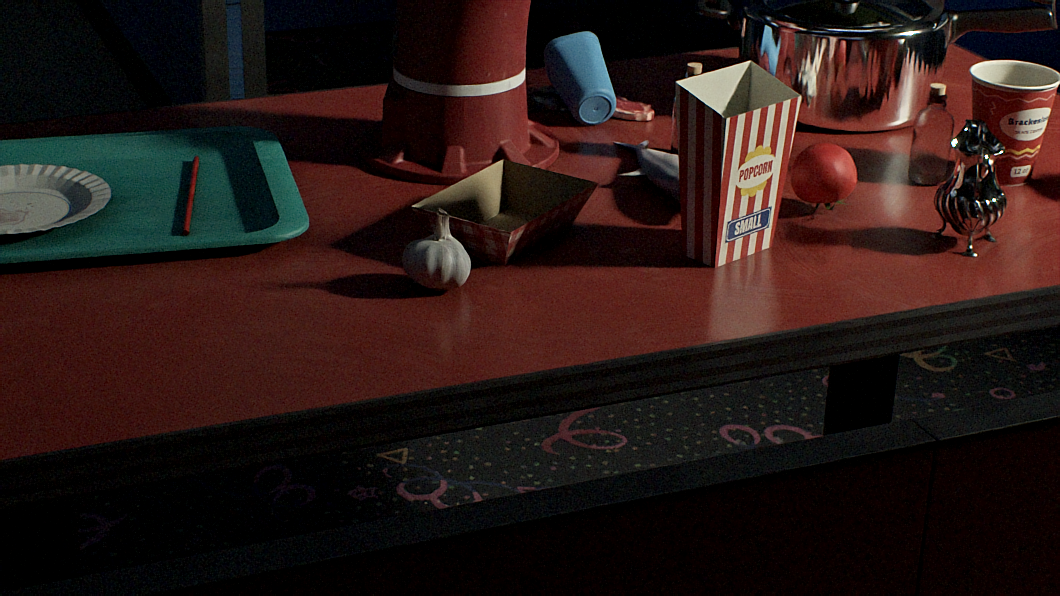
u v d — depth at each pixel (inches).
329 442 55.69
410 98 73.18
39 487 52.62
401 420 56.29
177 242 64.66
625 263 65.70
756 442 114.11
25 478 52.35
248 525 104.17
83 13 198.14
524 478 109.55
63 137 74.31
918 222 69.79
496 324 60.87
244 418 54.62
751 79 66.43
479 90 72.43
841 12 78.42
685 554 42.85
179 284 63.32
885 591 45.80
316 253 66.00
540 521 40.90
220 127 75.77
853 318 61.83
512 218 69.34
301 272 64.44
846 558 44.85
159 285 63.21
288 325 60.50
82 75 178.50
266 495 107.20
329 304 62.06
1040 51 164.27
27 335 59.45
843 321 61.55
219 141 75.25
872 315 62.07
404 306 62.03
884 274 65.24
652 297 63.07
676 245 67.30
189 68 150.54
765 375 60.99
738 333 60.59
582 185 68.70
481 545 40.52
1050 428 45.73
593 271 65.00
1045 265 66.25
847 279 64.78
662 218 69.68
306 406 55.38
